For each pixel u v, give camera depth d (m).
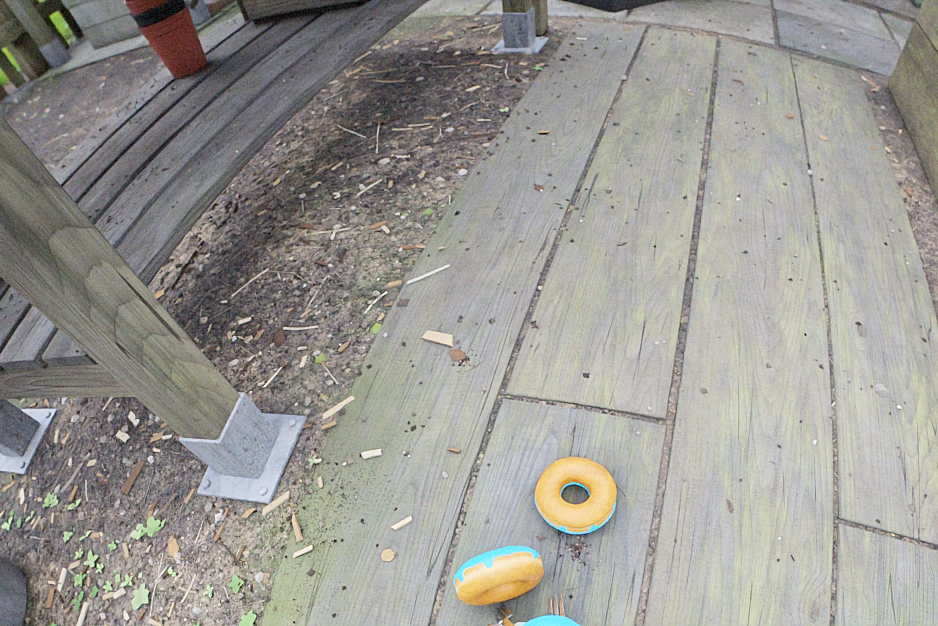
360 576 0.571
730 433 0.623
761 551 0.584
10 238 0.208
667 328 0.665
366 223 0.738
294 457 0.615
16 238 0.211
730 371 0.649
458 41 0.990
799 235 0.739
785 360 0.658
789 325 0.677
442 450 0.612
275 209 0.763
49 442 0.630
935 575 0.582
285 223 0.750
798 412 0.635
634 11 1.070
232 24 0.613
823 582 0.576
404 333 0.663
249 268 0.718
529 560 0.494
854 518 0.600
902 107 0.914
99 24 1.164
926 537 0.596
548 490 0.562
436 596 0.570
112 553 0.578
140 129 0.487
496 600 0.543
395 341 0.659
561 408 0.629
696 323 0.671
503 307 0.674
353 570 0.573
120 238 0.407
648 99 0.870
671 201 0.750
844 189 0.795
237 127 0.460
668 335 0.662
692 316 0.674
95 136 0.498
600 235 0.720
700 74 0.922
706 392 0.638
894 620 0.567
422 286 0.689
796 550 0.585
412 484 0.600
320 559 0.576
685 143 0.812
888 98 0.960
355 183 0.775
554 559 0.579
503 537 0.584
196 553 0.578
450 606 0.563
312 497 0.597
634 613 0.566
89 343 0.329
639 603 0.572
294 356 0.656
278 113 0.465
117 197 0.440
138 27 0.443
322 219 0.746
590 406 0.633
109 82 1.102
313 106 0.894
